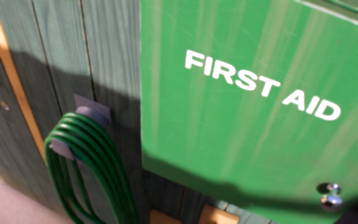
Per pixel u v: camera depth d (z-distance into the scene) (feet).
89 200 4.618
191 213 3.541
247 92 1.347
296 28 1.061
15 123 3.762
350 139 1.291
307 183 1.601
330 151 1.385
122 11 1.963
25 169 4.845
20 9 2.307
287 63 1.172
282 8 1.033
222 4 1.113
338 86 1.145
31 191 5.610
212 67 1.330
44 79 2.832
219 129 1.580
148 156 2.022
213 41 1.239
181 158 1.890
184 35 1.273
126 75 2.362
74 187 4.459
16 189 6.027
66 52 2.448
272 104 1.337
